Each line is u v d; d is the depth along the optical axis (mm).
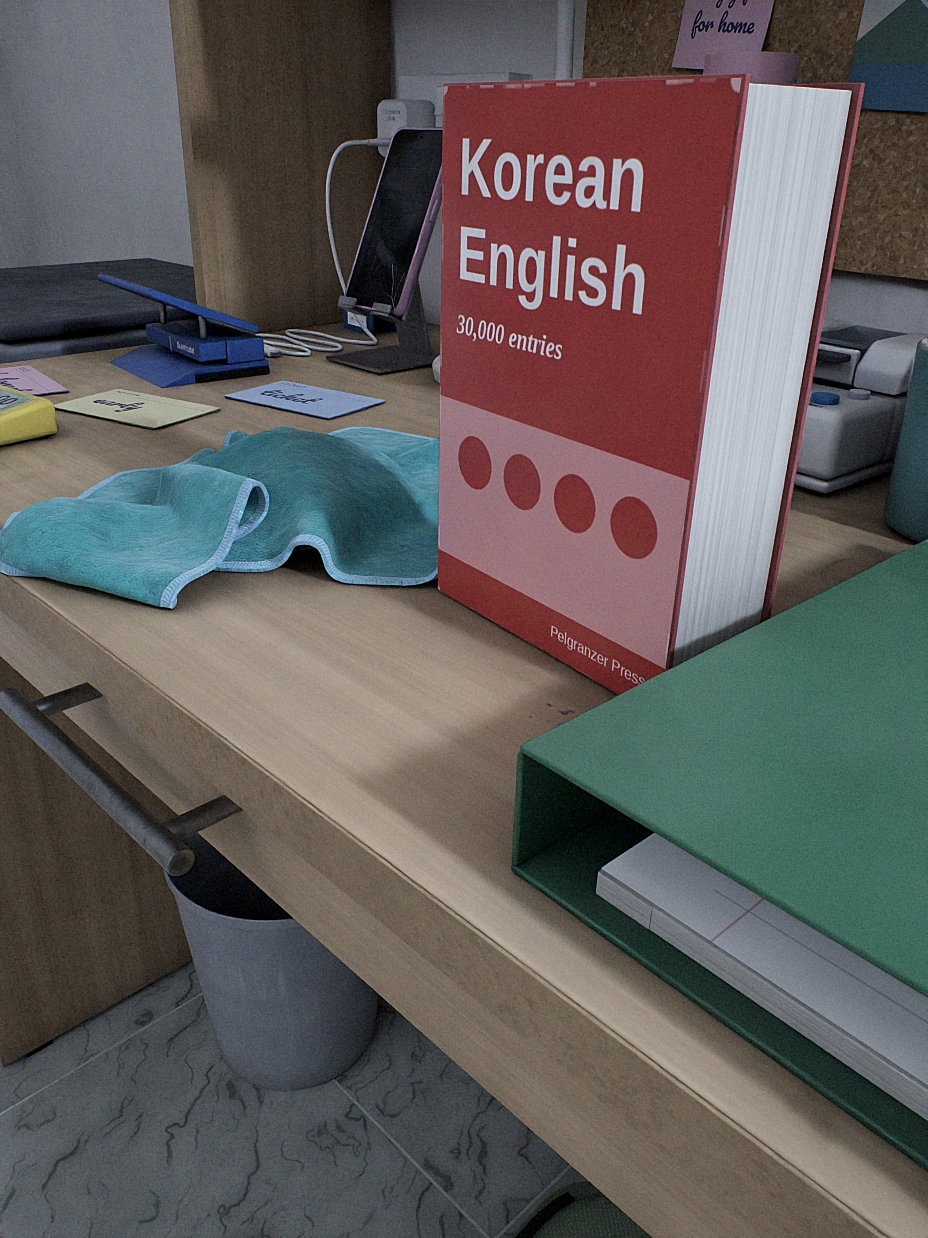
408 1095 1061
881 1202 193
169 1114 1034
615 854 281
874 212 693
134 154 1410
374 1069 1089
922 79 644
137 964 1156
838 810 235
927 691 287
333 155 902
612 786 242
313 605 430
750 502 337
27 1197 950
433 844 288
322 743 334
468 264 369
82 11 1396
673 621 332
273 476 490
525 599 394
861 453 576
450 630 411
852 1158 201
